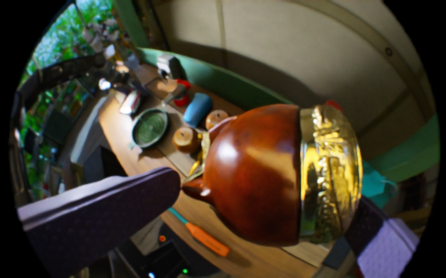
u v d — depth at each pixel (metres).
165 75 0.466
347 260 0.692
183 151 0.349
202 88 0.496
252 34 0.392
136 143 0.422
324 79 0.353
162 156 0.402
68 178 0.840
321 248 0.256
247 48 0.473
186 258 0.754
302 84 0.446
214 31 0.475
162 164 0.392
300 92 0.485
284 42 0.345
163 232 0.836
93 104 1.948
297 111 0.052
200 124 0.434
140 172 0.387
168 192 0.069
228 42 0.500
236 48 0.507
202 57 0.692
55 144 1.418
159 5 0.408
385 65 0.112
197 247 0.298
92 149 1.484
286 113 0.050
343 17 0.121
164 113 0.428
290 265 0.252
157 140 0.395
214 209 0.062
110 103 0.546
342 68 0.263
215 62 0.678
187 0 0.340
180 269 0.611
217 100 0.466
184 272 0.704
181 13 0.437
